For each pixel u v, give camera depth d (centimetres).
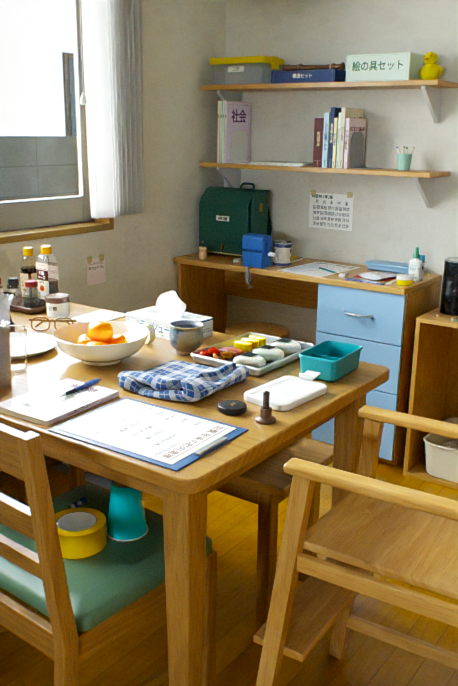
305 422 152.1
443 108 285.3
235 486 195.5
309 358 173.7
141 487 140.0
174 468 127.4
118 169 277.9
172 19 304.5
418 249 280.6
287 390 163.4
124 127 277.4
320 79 292.1
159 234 320.7
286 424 148.2
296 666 183.6
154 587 144.8
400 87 282.4
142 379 164.2
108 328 183.7
